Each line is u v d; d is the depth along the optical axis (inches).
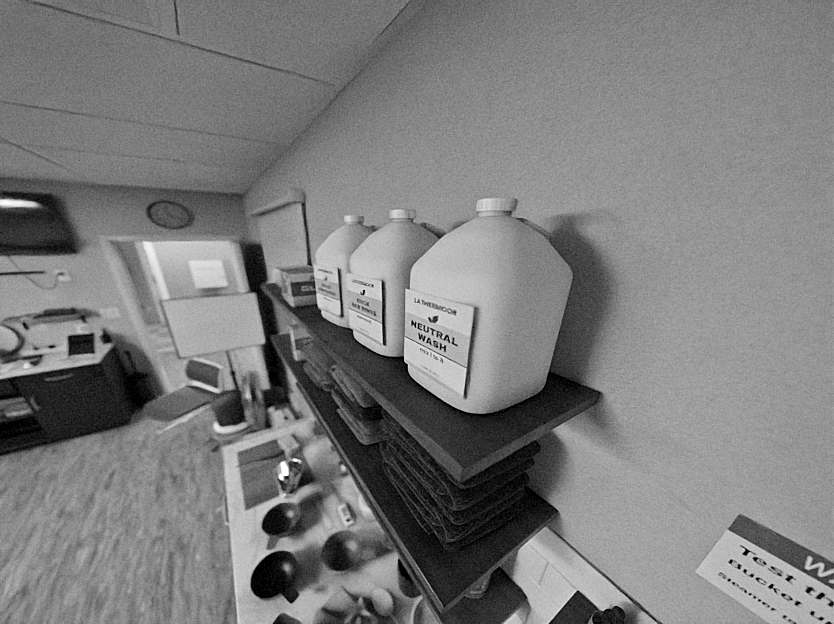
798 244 8.73
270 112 34.88
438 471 14.47
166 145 48.26
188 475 79.77
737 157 9.34
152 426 93.58
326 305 24.84
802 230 8.62
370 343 18.87
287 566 33.19
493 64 15.54
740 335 10.12
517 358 11.66
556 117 13.52
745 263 9.67
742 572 11.34
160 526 65.88
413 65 20.49
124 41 22.05
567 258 14.47
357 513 39.92
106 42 22.18
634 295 12.46
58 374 84.30
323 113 34.51
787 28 8.12
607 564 16.20
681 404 11.91
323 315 26.10
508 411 12.78
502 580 23.34
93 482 77.39
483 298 10.27
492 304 10.28
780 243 9.00
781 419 9.74
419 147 21.78
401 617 29.12
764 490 10.44
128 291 100.61
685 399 11.76
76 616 50.37
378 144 26.24
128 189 91.91
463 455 10.23
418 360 14.20
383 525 27.70
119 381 99.69
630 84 11.12
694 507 12.28
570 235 14.12
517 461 14.84
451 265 11.24
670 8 9.86
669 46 10.06
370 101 25.85
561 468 17.37
